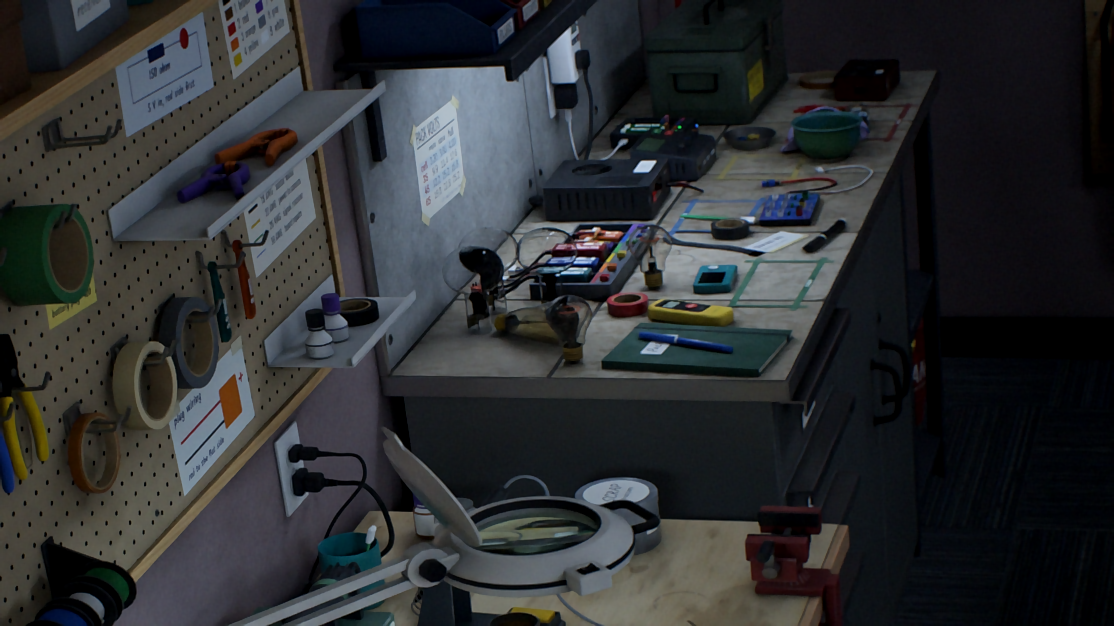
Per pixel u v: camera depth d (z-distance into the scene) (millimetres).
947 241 5427
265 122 3008
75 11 2198
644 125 4360
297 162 2829
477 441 3492
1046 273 5389
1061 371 5388
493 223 3920
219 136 2892
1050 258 5370
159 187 2747
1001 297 5447
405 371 3498
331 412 3324
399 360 3543
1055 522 4716
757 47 4438
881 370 4174
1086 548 4601
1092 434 5065
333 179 3307
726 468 3390
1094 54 5119
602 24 4490
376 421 3483
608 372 3404
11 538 2463
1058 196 5299
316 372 3191
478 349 3543
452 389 3462
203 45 2850
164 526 2791
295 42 3106
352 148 3338
